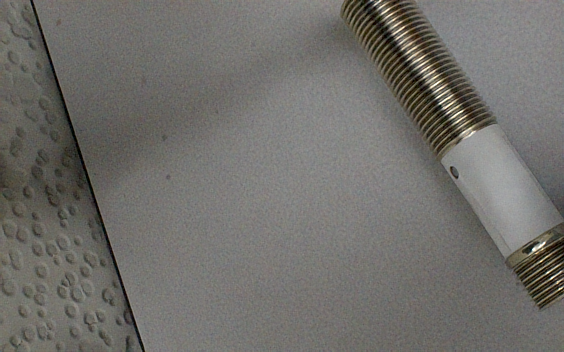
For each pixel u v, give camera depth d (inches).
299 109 6.75
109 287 9.23
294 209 6.87
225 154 7.22
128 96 7.82
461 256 6.07
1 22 9.37
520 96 5.71
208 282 7.47
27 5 9.73
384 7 5.75
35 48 9.60
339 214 6.63
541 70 5.61
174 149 7.55
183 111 7.45
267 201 7.02
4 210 8.59
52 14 8.31
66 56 8.25
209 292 7.48
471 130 5.49
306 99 6.70
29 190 8.89
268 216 7.02
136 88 7.75
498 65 5.77
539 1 5.57
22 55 9.43
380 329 6.51
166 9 7.45
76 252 9.07
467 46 5.89
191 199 7.49
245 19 6.97
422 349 6.32
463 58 5.92
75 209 9.25
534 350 5.82
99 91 8.03
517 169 5.43
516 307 5.86
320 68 6.60
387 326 6.47
